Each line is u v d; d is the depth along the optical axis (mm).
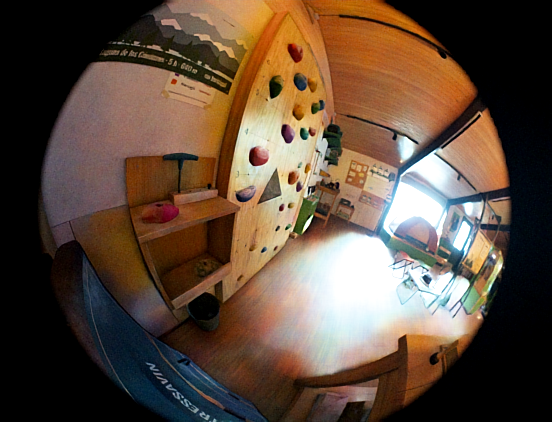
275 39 291
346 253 2132
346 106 1865
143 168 274
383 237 3118
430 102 535
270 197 869
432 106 558
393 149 2240
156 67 128
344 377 180
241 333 711
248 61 365
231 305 926
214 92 362
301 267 1609
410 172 2534
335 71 1163
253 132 550
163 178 353
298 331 804
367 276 1587
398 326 698
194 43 148
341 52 756
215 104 400
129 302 268
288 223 1659
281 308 1010
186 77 236
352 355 541
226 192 569
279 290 1208
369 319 888
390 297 1160
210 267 557
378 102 1321
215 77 319
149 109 207
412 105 868
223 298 870
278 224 1339
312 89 796
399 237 2636
